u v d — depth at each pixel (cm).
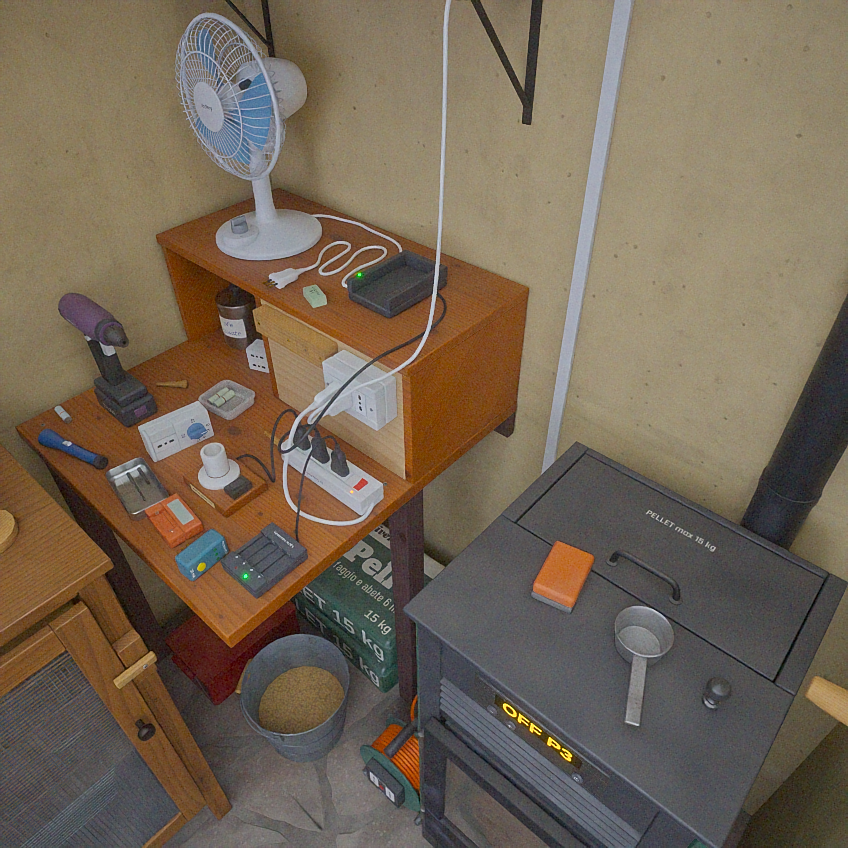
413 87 113.7
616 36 86.0
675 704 80.5
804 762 130.7
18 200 115.5
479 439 130.0
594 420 125.0
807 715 126.3
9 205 114.7
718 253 93.0
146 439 118.2
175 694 177.9
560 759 82.4
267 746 167.8
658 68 85.8
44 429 123.9
